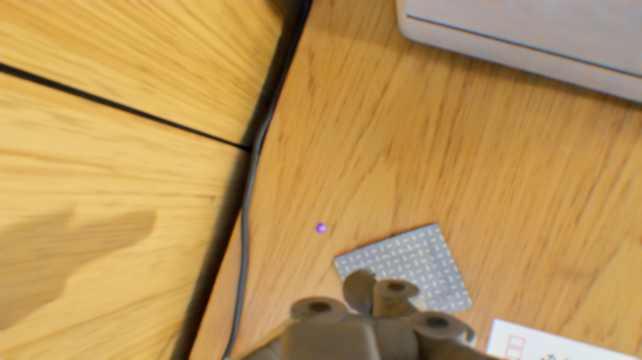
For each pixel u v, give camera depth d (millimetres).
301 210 319
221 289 329
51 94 161
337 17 321
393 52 311
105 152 198
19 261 172
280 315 318
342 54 319
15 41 141
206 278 360
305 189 319
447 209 297
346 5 320
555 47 231
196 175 286
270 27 316
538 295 282
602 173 277
